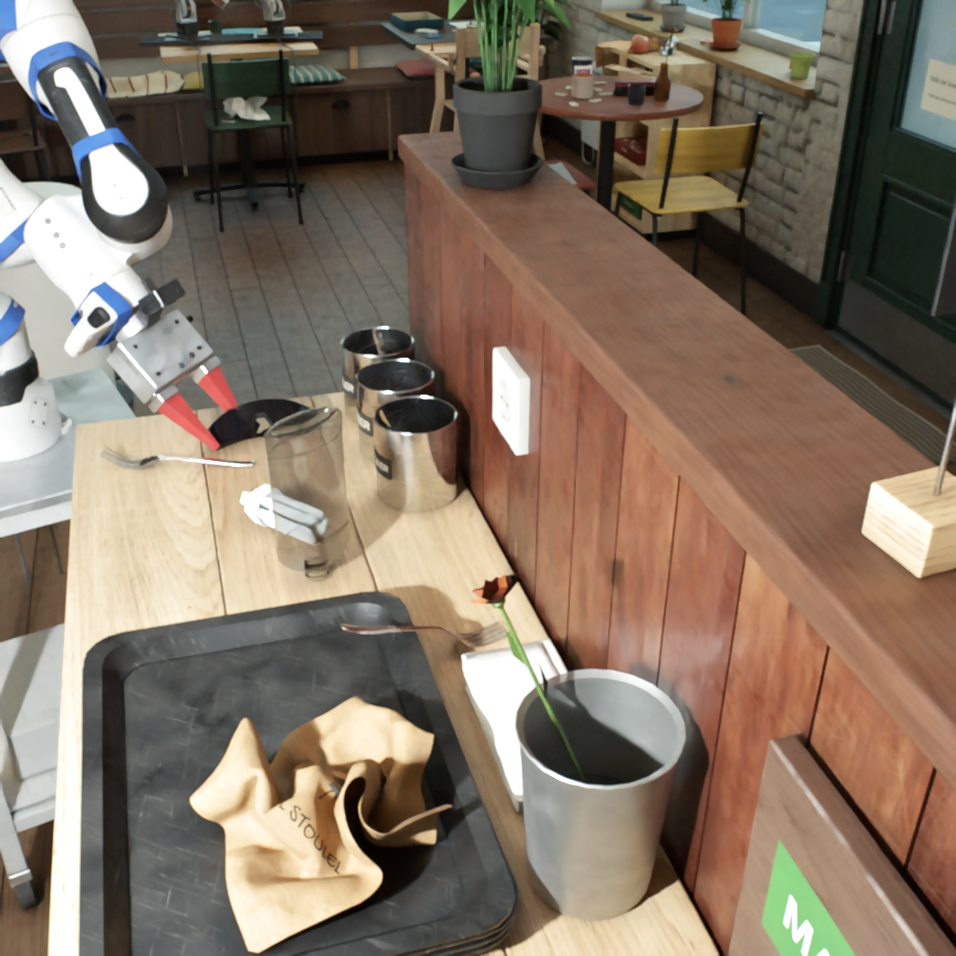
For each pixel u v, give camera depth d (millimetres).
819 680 616
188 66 6075
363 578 1197
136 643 1038
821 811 587
